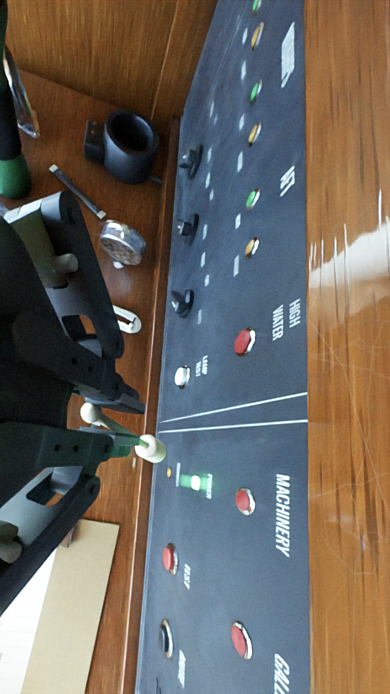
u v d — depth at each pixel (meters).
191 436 0.222
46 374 0.071
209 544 0.173
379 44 0.053
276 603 0.114
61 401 0.079
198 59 0.346
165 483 0.271
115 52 0.378
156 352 0.350
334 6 0.066
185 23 0.318
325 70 0.067
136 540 0.313
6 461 0.053
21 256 0.059
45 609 0.302
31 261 0.063
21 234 0.066
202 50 0.332
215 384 0.192
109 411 0.353
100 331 0.096
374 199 0.050
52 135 0.385
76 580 0.313
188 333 0.258
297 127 0.138
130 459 0.351
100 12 0.344
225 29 0.261
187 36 0.328
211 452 0.185
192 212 0.292
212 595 0.163
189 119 0.352
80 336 0.109
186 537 0.208
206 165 0.266
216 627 0.154
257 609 0.124
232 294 0.184
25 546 0.071
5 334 0.051
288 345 0.126
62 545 0.303
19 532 0.076
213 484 0.177
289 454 0.117
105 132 0.364
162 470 0.285
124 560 0.333
